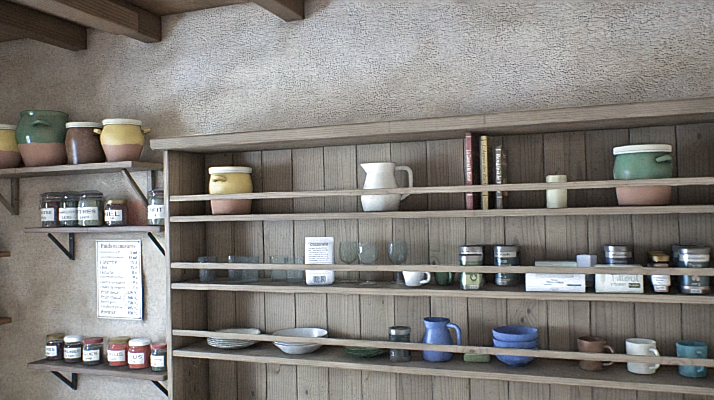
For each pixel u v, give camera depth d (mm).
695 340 1854
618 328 1930
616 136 1935
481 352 1858
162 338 2588
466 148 1919
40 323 2827
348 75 2297
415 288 1952
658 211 1691
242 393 2402
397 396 2182
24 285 2866
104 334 2697
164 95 2592
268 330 2364
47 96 2822
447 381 2119
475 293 1865
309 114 2352
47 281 2815
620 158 1794
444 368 1910
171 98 2580
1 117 2923
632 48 1971
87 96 2739
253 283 2188
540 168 2015
